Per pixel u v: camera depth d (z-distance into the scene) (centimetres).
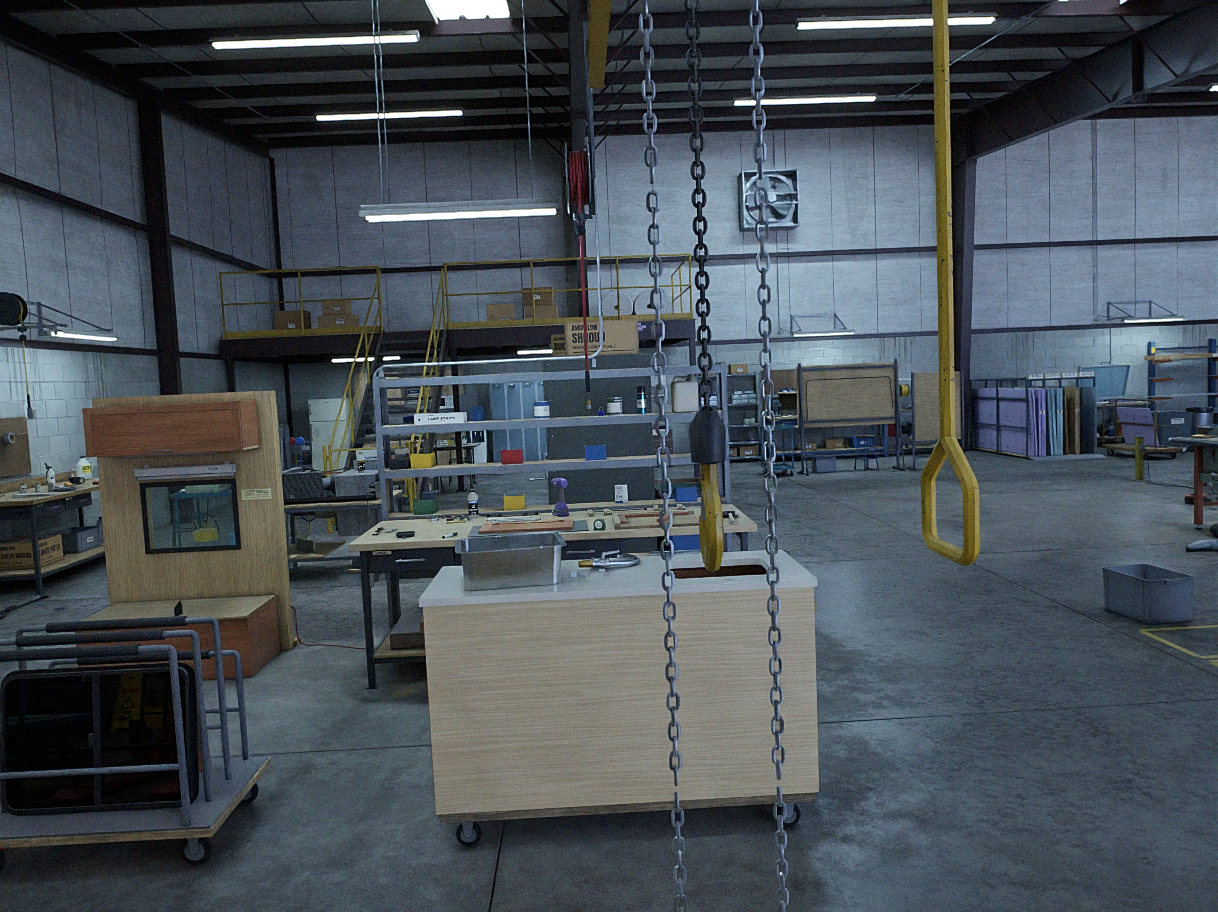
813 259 1870.3
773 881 315.8
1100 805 358.5
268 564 623.1
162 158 1268.6
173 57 1200.8
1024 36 1274.2
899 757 412.0
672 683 120.8
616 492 640.3
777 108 1700.1
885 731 442.3
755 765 345.4
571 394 764.1
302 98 1464.5
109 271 1188.8
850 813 361.9
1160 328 1888.1
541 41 1199.2
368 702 516.6
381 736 464.8
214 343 1527.2
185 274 1422.4
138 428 582.1
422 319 1849.3
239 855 349.7
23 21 1018.7
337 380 1837.5
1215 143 1880.3
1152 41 1193.2
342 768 427.2
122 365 1180.7
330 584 840.2
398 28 1104.3
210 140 1546.7
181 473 610.7
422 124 1680.8
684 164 1844.1
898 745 425.1
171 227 1383.2
